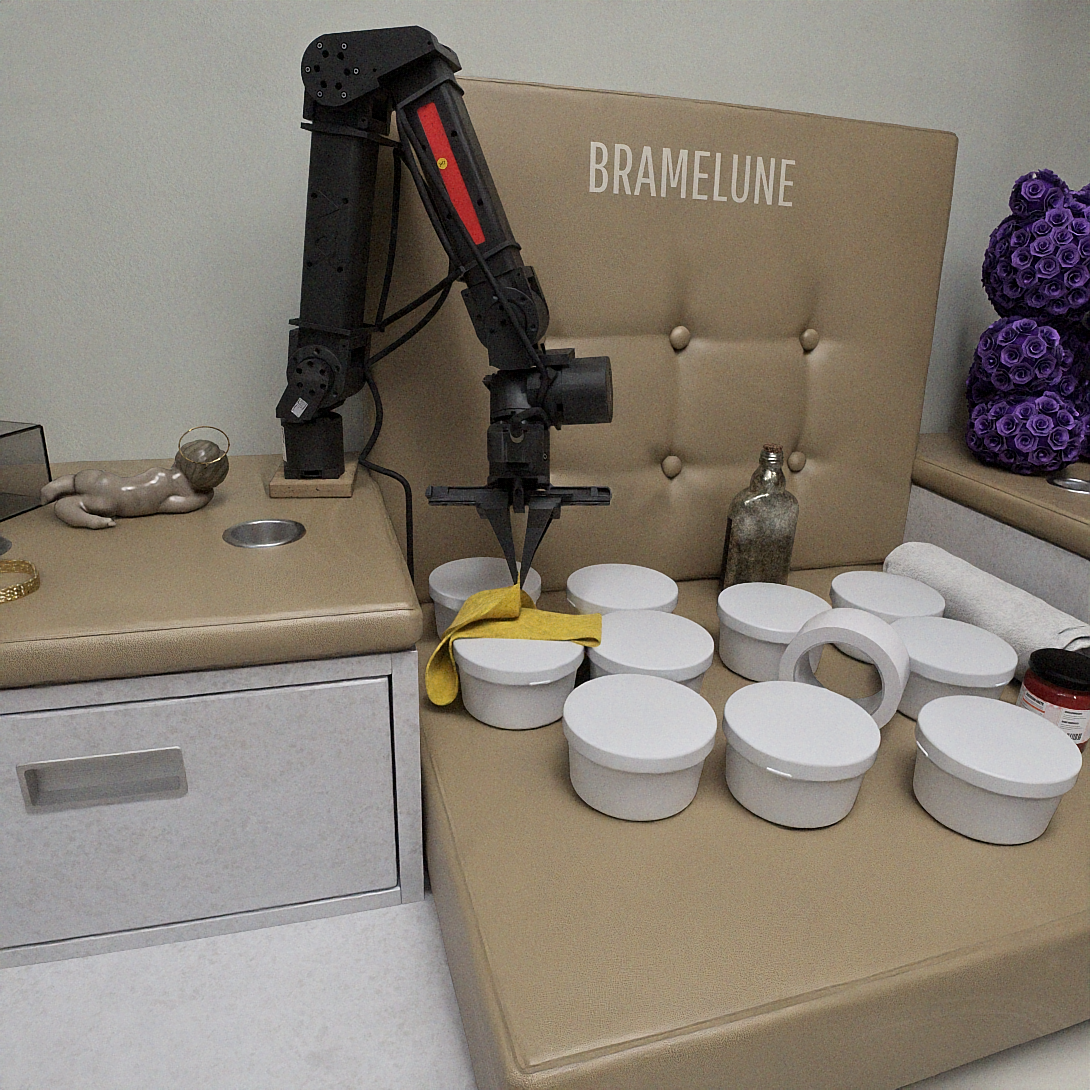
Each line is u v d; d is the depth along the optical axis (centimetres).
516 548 95.7
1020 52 113.8
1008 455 100.5
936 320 117.8
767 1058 47.0
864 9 98.3
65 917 60.3
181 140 82.8
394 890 68.5
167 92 80.9
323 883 66.1
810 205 93.8
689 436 98.7
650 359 93.9
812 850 58.5
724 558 96.5
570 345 91.0
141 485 72.1
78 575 60.8
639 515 99.1
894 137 94.6
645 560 101.3
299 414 77.5
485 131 81.2
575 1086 42.9
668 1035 44.7
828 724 61.6
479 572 86.6
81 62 77.7
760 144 89.9
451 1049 56.7
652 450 97.5
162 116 81.5
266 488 83.0
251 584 60.7
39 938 60.3
